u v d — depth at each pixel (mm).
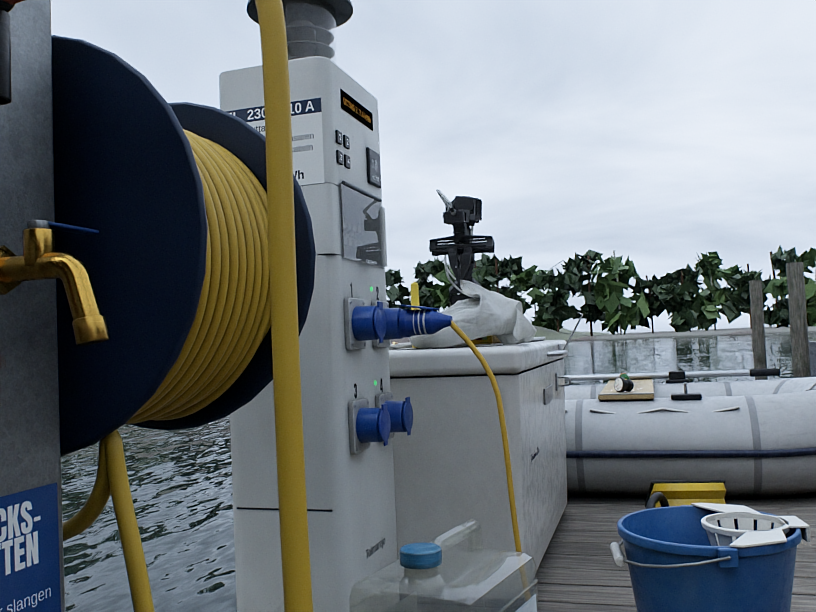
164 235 767
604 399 2725
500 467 1617
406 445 1677
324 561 1303
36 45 751
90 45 798
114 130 788
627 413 2643
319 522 1308
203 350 875
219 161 942
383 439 1348
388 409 1482
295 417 518
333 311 1324
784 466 2451
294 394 520
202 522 4612
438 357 1646
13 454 696
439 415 1656
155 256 769
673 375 3421
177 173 764
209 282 843
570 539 2187
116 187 785
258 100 1367
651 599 1225
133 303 775
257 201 986
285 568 503
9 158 711
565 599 1693
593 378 3531
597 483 2643
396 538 1555
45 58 762
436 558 987
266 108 542
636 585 1263
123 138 785
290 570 502
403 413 1471
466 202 1855
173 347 757
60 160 807
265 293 963
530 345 1781
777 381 3196
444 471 1652
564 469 2432
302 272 1006
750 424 2496
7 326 698
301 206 1007
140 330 771
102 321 652
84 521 804
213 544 4082
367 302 1467
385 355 1550
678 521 1412
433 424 1660
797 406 2514
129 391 773
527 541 1672
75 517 809
